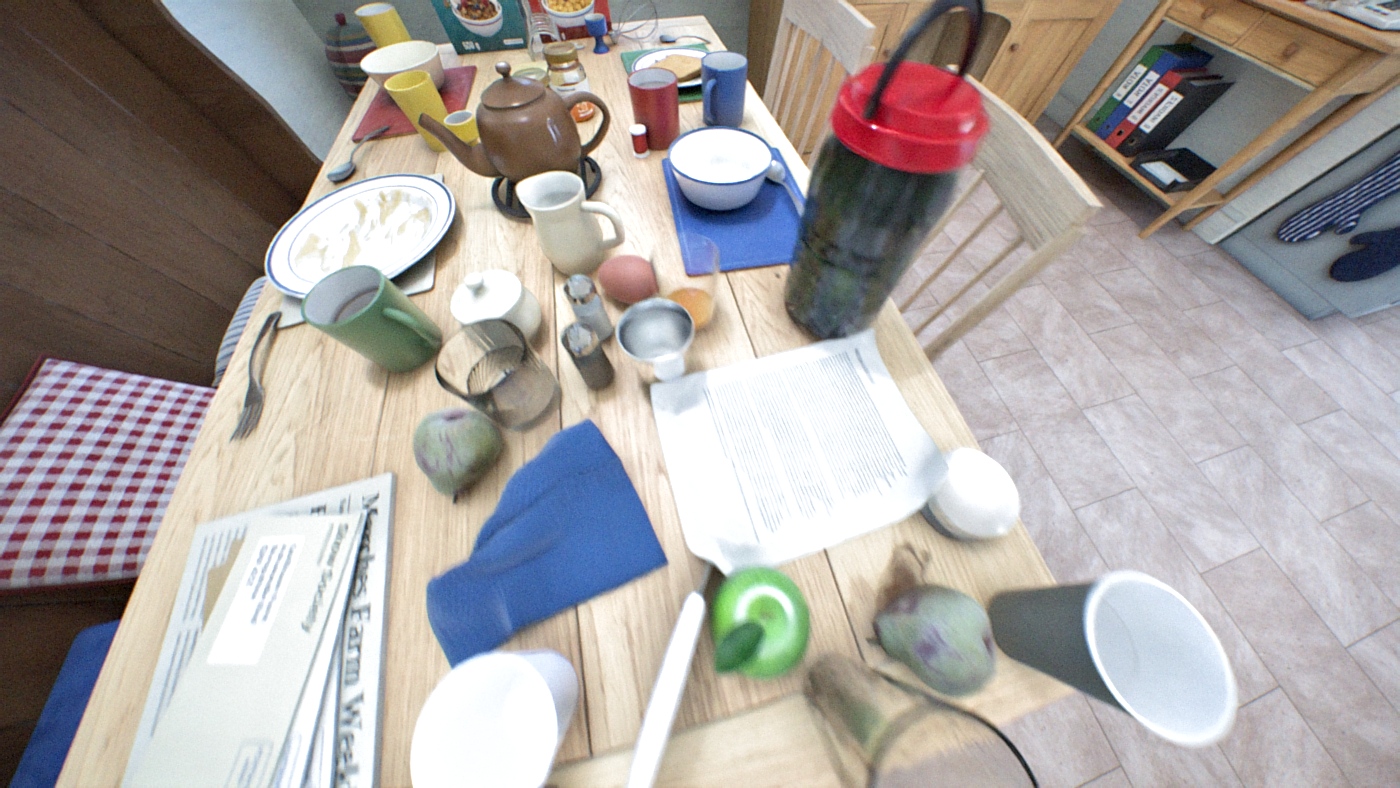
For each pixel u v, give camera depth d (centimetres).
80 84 60.0
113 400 51.6
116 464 49.5
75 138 58.4
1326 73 108.3
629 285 39.8
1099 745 80.1
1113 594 23.5
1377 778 75.8
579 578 30.1
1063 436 117.7
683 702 26.5
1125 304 146.0
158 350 64.8
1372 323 143.7
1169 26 161.6
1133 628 23.0
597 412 37.7
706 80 57.0
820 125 166.9
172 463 54.2
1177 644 20.7
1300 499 107.5
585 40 83.4
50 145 55.4
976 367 130.1
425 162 59.1
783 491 34.0
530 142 43.3
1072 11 144.0
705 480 34.5
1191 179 160.5
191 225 73.9
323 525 30.1
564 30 81.4
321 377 39.3
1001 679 27.1
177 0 82.5
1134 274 154.7
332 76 130.5
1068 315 142.5
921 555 31.5
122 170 64.0
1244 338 138.5
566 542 31.3
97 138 61.2
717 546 31.8
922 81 23.0
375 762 23.9
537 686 26.5
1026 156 43.9
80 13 61.3
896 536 32.2
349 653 26.8
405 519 32.4
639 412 37.7
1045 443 116.5
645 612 29.4
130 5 63.4
